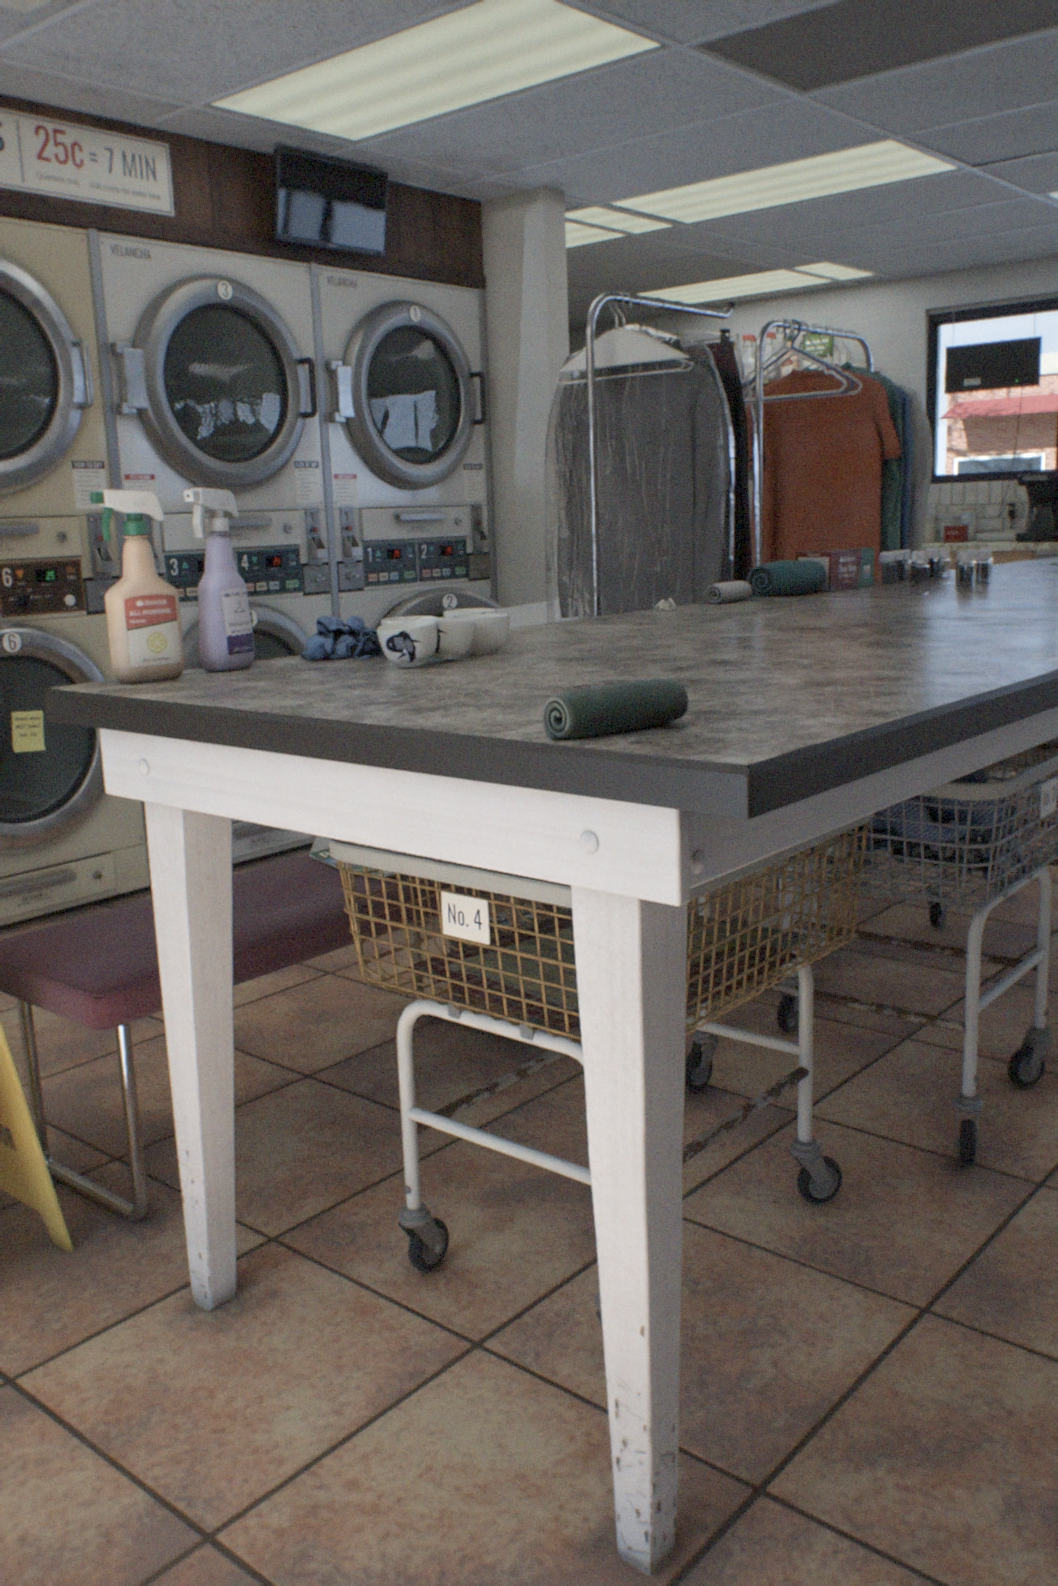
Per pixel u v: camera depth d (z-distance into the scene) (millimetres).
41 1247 2104
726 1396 1693
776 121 4030
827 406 3966
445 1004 1814
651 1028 1297
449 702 1539
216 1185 1885
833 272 6716
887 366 7058
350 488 4577
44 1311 1931
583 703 1244
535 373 4887
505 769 1278
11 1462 1620
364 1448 1622
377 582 4715
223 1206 1901
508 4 3042
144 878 4114
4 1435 1669
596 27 3206
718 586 2953
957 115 4044
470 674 1806
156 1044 2914
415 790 1404
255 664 2034
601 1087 1333
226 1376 1768
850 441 3948
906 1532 1459
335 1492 1550
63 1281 2006
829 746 1203
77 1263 2054
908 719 1326
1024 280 6527
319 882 2581
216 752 1627
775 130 4119
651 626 2452
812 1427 1633
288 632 4374
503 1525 1490
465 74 3512
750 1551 1441
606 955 1296
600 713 1251
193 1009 1805
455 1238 2087
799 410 4028
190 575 4120
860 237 5814
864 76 3635
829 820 1452
